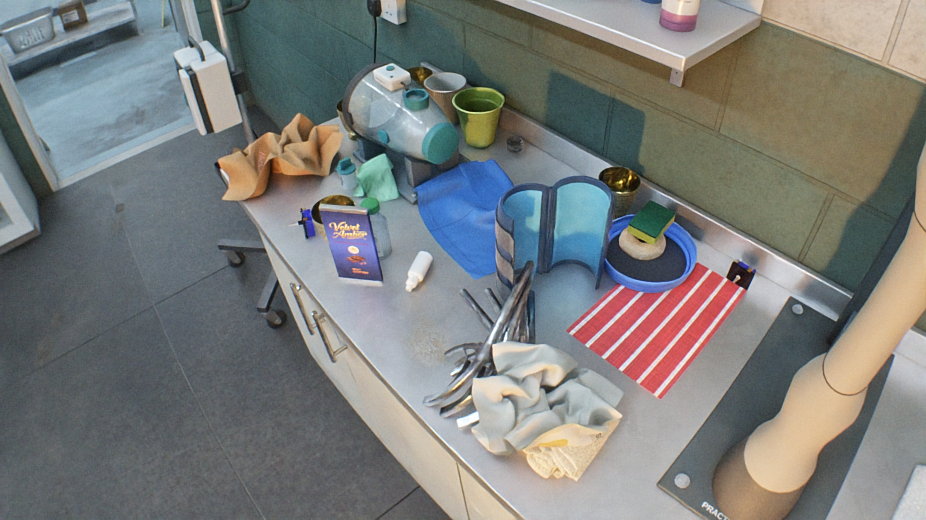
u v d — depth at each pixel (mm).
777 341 790
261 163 1106
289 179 1096
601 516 572
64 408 1328
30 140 2061
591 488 604
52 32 3495
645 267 929
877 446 627
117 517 1088
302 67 2191
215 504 1200
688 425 680
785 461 521
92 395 1397
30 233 1936
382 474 1364
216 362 1607
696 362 770
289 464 1349
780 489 522
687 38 646
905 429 644
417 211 1037
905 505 538
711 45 642
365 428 1484
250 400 1508
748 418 677
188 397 1475
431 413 685
